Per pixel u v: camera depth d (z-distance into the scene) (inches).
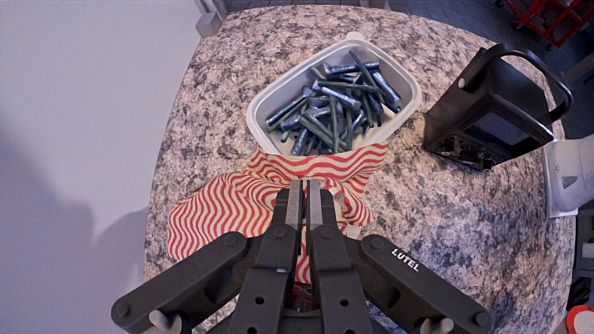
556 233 6.51
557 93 34.19
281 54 12.01
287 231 3.01
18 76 1.98
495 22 44.54
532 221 7.38
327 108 8.18
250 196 6.48
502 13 46.04
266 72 11.76
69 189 5.17
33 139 3.19
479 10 46.58
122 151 8.40
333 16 12.53
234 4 55.86
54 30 2.81
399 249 2.61
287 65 11.72
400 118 7.34
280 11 13.27
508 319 6.02
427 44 11.18
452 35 11.26
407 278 2.17
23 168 2.79
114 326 6.08
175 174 10.84
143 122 9.72
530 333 4.92
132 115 8.80
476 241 7.99
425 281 2.08
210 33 13.16
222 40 13.13
